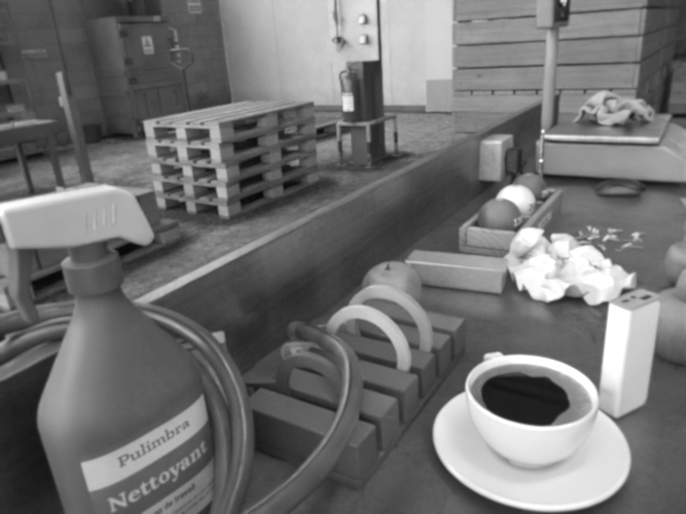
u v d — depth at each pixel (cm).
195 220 434.0
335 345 49.9
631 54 286.9
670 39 436.7
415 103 927.0
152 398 36.6
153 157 452.7
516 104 325.4
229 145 417.9
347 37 540.7
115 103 862.4
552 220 101.7
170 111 899.4
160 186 459.4
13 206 30.4
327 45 975.2
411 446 49.4
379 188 82.6
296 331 60.0
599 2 286.5
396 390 49.9
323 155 638.6
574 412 43.7
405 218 91.5
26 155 778.6
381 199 83.6
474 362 61.1
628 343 48.1
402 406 50.1
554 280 73.0
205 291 55.2
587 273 77.4
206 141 423.3
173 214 453.7
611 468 43.6
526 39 310.3
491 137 119.0
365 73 565.9
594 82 300.1
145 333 36.7
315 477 34.9
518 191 95.0
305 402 48.8
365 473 45.0
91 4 837.5
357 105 547.3
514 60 317.3
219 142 409.5
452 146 106.1
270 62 1049.2
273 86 1064.1
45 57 802.5
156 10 868.7
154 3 863.9
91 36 839.3
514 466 45.5
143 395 36.2
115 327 35.1
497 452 45.1
